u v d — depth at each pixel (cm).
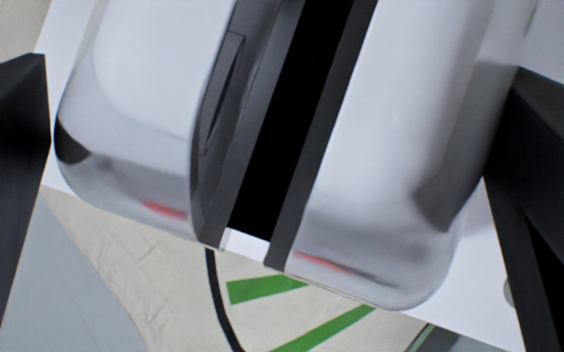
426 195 10.8
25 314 65.2
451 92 10.4
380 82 10.2
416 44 10.2
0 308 13.4
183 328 46.4
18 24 53.3
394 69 10.2
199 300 46.0
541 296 12.8
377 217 10.8
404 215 10.9
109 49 10.4
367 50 10.2
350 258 12.3
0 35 53.8
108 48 10.4
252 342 44.6
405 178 10.4
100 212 49.0
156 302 47.3
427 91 10.3
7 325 66.2
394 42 10.2
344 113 10.2
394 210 10.7
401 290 13.2
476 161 12.4
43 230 64.0
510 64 12.4
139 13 10.3
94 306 61.6
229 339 45.1
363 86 10.2
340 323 43.5
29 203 14.2
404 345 44.8
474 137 11.7
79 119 11.5
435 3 10.3
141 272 47.8
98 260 49.7
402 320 43.7
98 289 61.4
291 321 43.9
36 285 64.5
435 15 10.3
